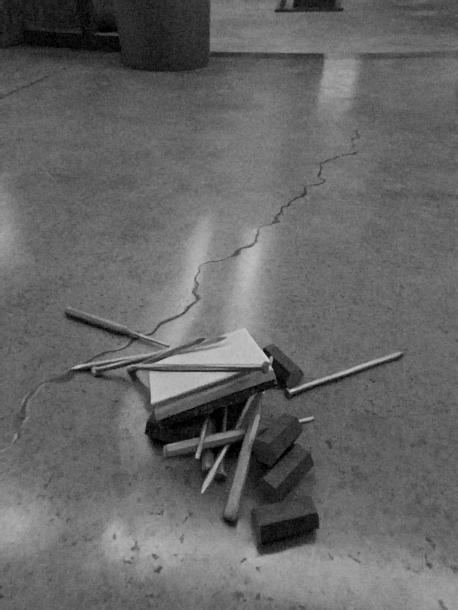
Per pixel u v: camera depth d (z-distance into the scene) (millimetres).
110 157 992
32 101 1353
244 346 421
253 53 2042
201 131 1147
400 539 339
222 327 530
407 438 409
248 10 3516
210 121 1216
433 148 1029
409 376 469
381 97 1402
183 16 1635
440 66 1733
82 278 614
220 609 303
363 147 1042
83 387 456
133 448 399
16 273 622
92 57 1935
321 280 610
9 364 482
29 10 2175
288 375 443
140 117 1241
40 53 1969
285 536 328
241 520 348
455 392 452
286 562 325
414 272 625
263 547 333
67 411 432
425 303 569
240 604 305
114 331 525
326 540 337
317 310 557
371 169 934
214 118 1239
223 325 533
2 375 470
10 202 803
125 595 310
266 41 2323
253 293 586
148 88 1511
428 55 1910
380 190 849
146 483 372
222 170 936
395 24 2698
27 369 476
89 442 404
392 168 937
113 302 570
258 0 4178
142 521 348
